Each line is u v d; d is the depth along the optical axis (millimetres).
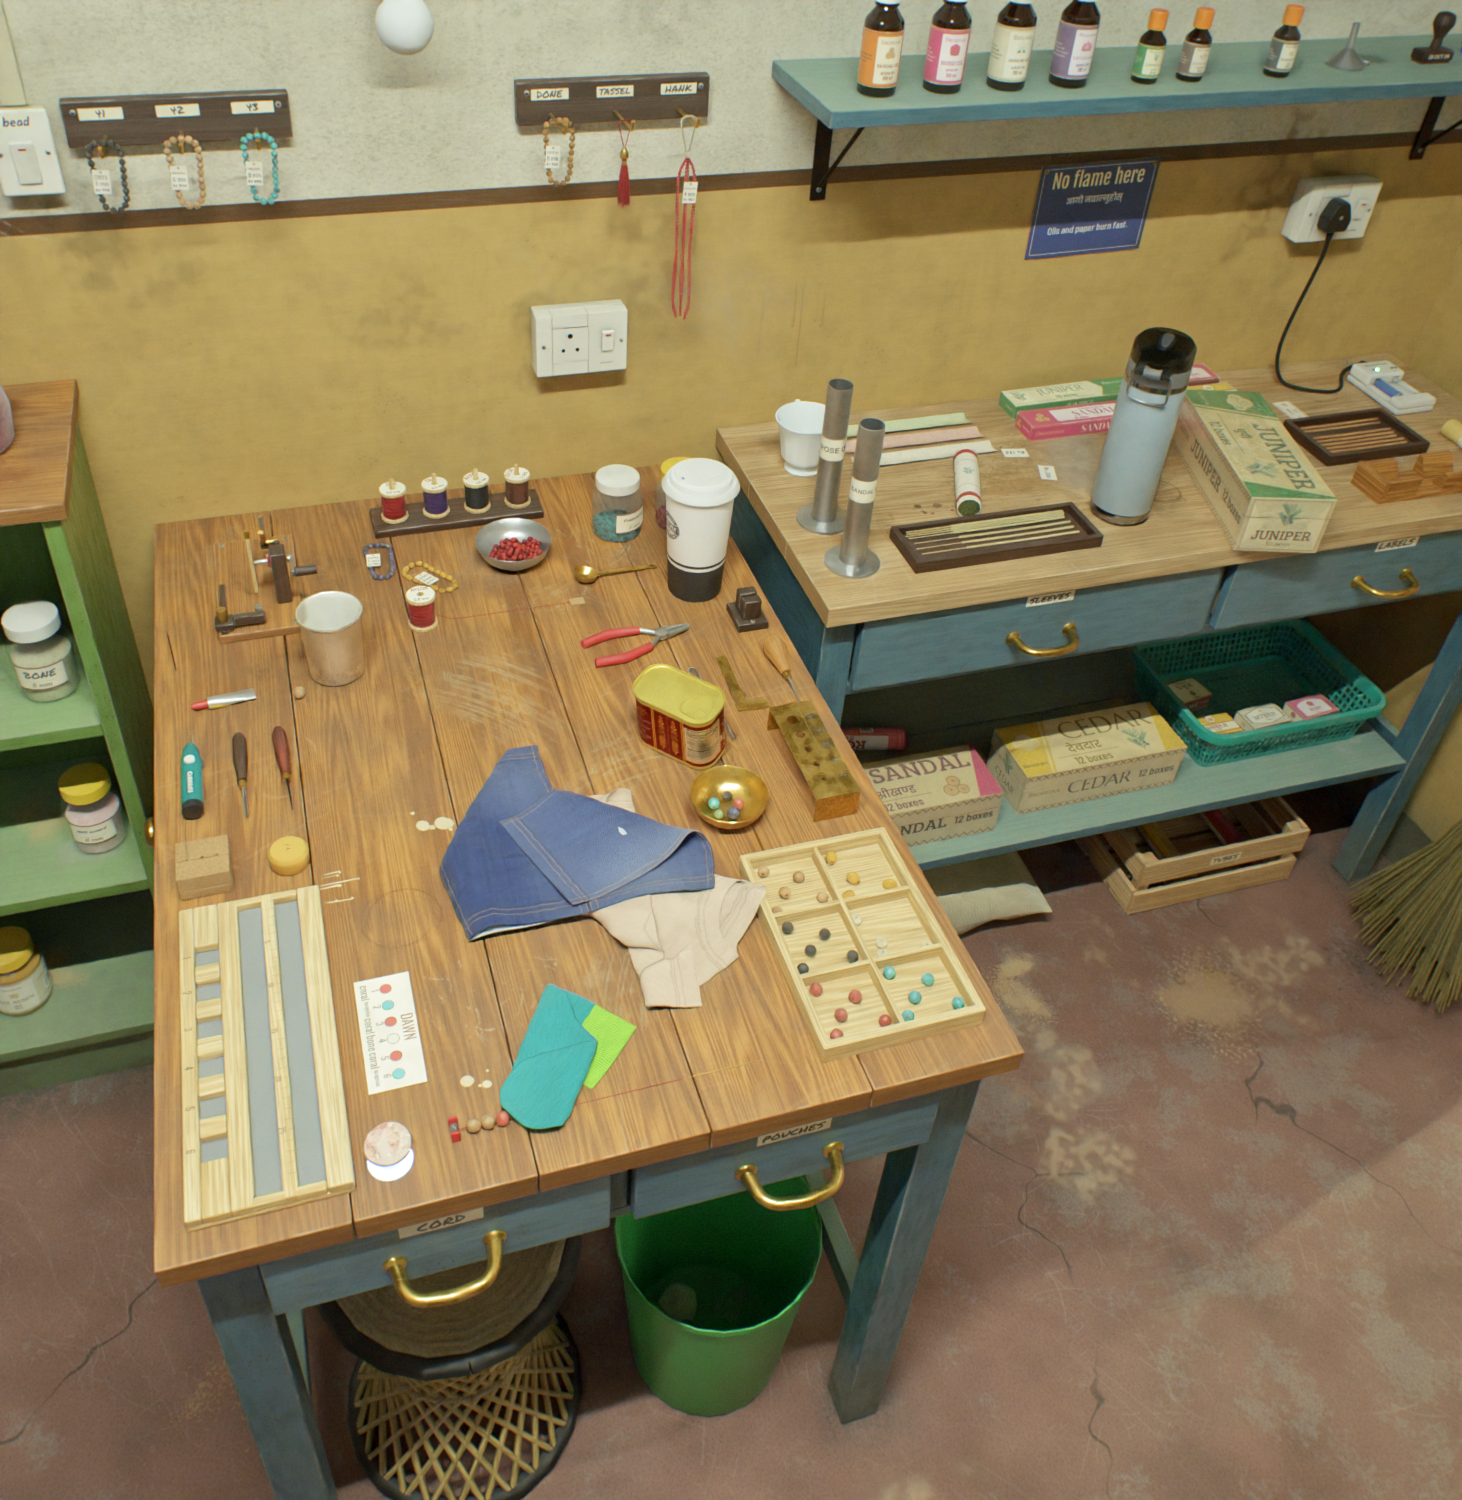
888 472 1905
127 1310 1789
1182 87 1666
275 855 1339
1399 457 2011
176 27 1460
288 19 1488
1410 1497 1688
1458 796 2358
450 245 1697
